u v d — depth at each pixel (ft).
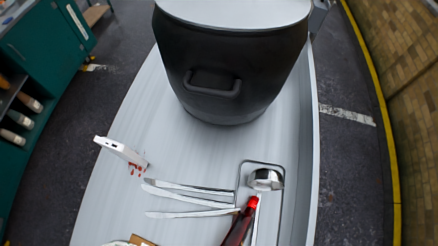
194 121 1.640
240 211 1.256
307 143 1.397
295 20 0.758
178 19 0.753
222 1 0.728
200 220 1.290
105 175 1.403
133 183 1.389
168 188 1.385
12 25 2.442
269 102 1.350
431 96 3.350
